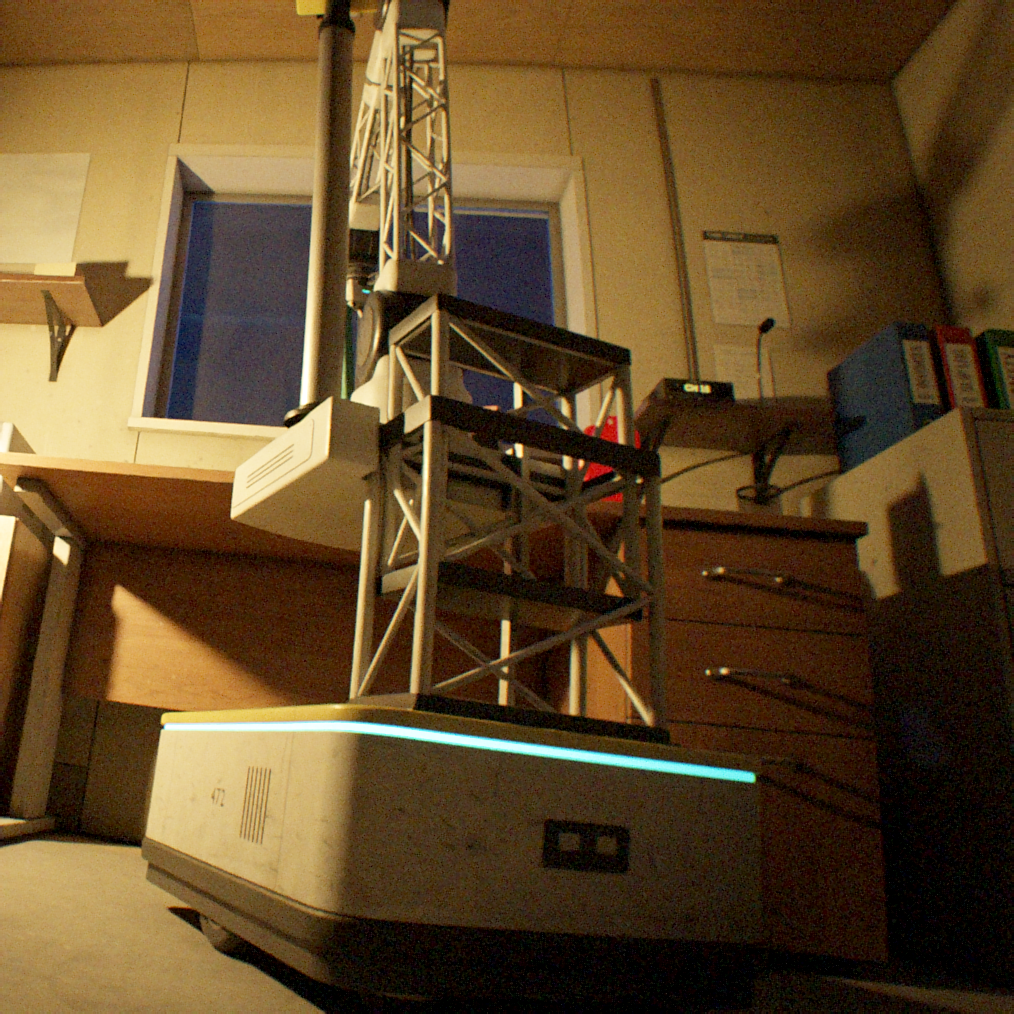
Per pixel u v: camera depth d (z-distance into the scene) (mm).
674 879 777
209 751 1115
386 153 1487
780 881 1240
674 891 774
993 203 1936
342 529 1290
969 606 1412
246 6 2678
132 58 2988
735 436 2041
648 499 977
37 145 2967
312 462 1071
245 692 2059
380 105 1697
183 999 753
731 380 2186
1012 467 1420
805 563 1392
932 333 1775
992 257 1938
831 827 1247
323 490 1139
